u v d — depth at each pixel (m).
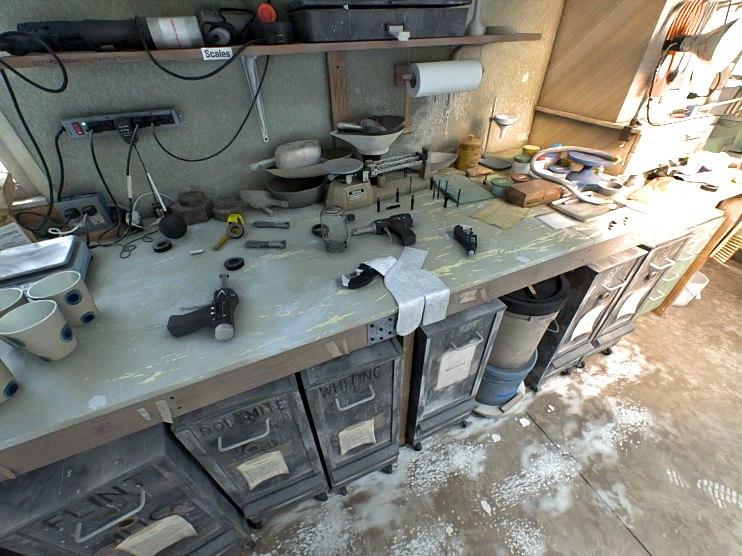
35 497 0.602
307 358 0.748
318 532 1.166
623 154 1.322
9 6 0.781
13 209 0.989
